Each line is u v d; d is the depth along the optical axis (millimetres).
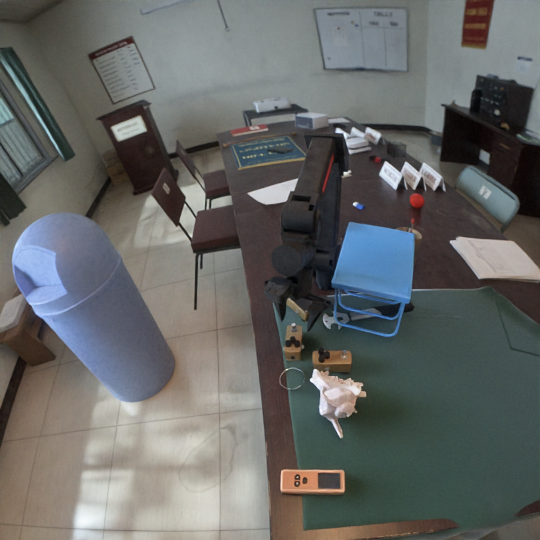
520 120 907
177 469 1553
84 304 1159
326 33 1598
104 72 2398
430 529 481
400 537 513
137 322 1401
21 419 2115
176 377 1795
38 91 1931
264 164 1276
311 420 653
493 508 436
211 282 2063
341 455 601
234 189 1213
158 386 1757
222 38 1934
